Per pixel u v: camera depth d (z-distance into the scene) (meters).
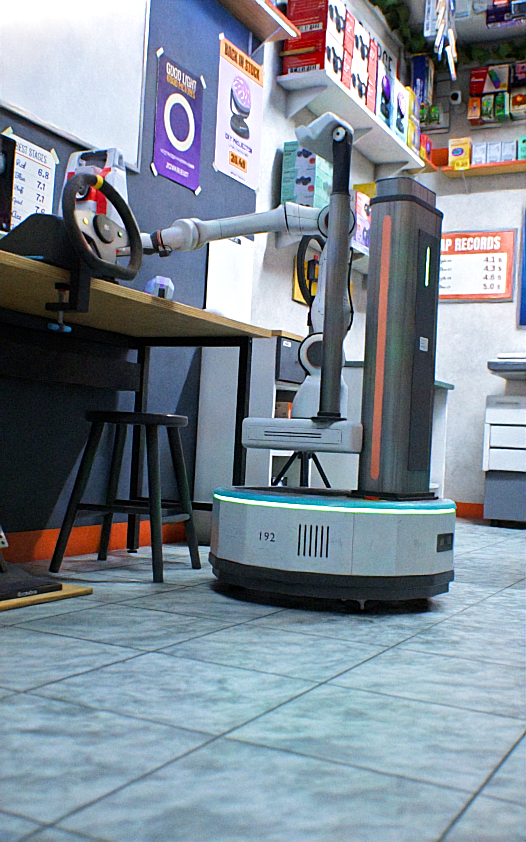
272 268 4.025
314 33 3.948
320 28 3.936
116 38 2.965
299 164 3.978
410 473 2.261
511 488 4.830
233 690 1.419
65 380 2.662
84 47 2.824
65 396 2.817
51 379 2.607
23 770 1.039
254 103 3.821
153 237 2.528
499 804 1.013
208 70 3.496
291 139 4.150
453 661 1.696
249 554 2.182
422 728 1.276
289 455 3.521
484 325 5.515
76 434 2.869
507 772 1.117
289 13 4.007
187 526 2.705
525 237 5.416
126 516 3.119
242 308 3.771
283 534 2.132
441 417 4.820
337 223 2.252
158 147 3.209
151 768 1.067
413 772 1.099
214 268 3.561
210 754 1.125
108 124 2.942
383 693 1.448
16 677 1.428
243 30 3.726
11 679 1.415
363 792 1.027
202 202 3.488
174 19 3.280
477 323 5.535
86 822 0.909
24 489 2.668
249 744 1.170
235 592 2.341
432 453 4.832
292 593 2.124
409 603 2.313
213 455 3.463
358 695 1.428
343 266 2.254
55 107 2.715
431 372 2.346
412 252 2.240
